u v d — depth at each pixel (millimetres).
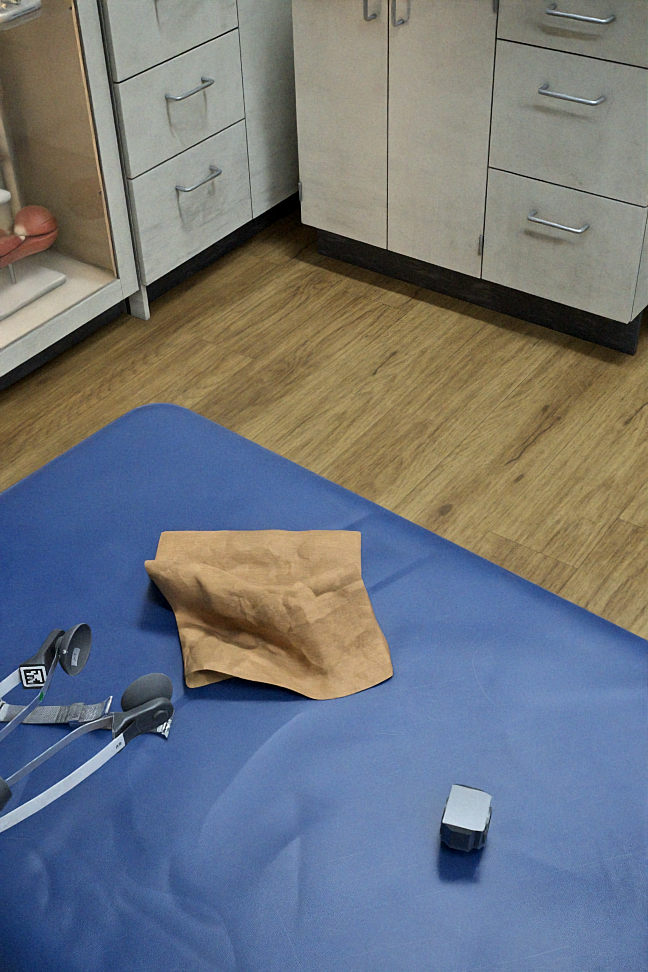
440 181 2772
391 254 3075
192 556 1300
